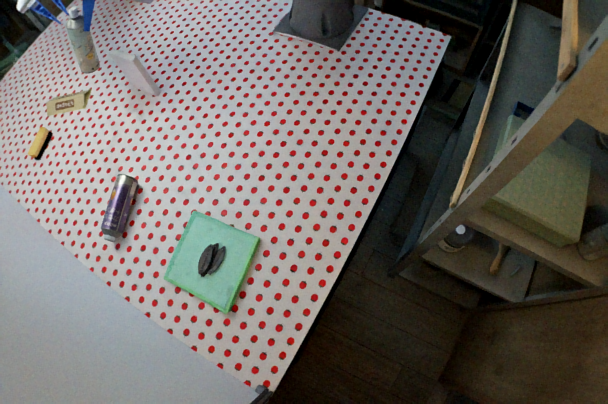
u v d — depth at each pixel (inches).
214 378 26.44
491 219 27.08
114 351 19.77
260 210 35.55
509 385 33.16
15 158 42.14
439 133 73.55
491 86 30.88
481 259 42.18
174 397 18.75
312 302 31.80
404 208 67.12
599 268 24.38
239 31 45.73
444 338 58.38
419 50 41.76
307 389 57.40
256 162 37.61
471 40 79.90
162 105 42.01
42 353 13.65
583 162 25.15
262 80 41.81
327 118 38.88
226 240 33.78
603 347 21.54
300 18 41.67
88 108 43.59
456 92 77.07
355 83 40.42
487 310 49.69
